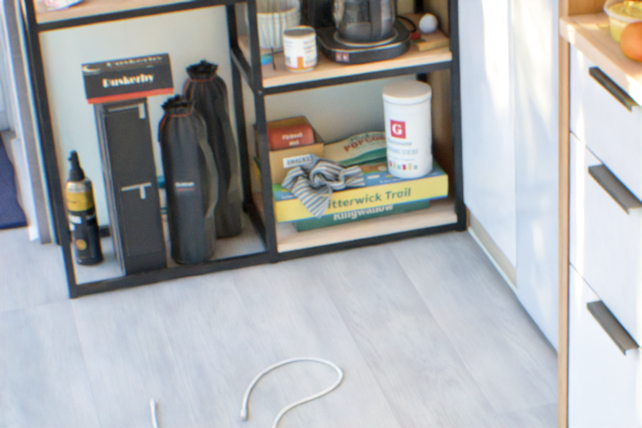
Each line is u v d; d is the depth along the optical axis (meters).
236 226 3.848
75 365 3.387
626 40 2.205
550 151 3.166
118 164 3.536
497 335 3.442
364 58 3.559
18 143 4.388
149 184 3.581
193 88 3.670
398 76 3.610
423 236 3.841
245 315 3.545
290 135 3.776
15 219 3.962
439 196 3.807
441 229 3.836
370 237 3.789
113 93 3.466
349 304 3.573
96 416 3.217
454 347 3.405
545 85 3.121
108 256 3.805
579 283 2.572
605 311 2.468
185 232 3.700
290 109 3.899
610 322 2.439
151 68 3.459
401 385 3.285
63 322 3.544
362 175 3.796
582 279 2.557
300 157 3.756
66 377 3.347
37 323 3.544
